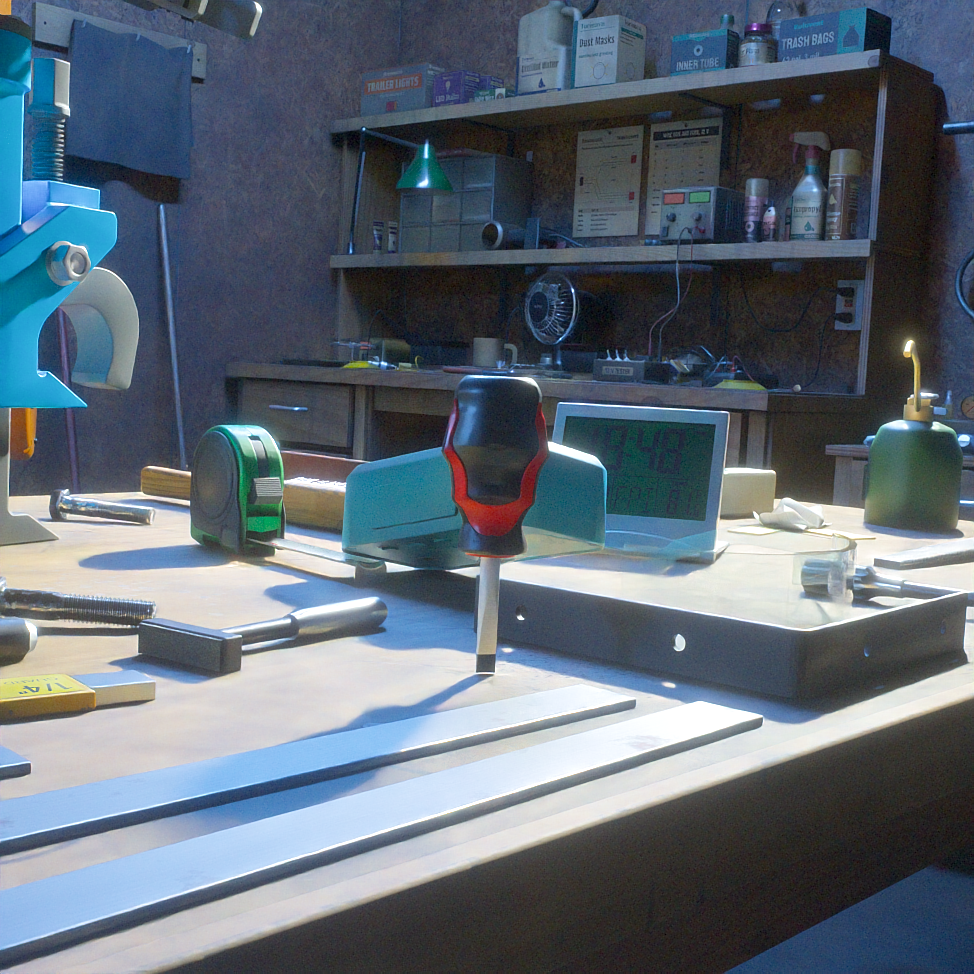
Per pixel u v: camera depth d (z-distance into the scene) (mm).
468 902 313
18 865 297
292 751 383
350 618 567
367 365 3482
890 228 2890
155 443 3636
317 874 301
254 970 268
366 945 290
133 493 1095
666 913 373
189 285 3667
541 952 334
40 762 372
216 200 3704
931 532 1105
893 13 3056
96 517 904
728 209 3119
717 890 392
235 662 490
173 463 3683
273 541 782
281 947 272
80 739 396
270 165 3825
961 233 2965
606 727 427
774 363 3287
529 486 493
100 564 723
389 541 696
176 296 3640
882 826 644
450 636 576
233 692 461
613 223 3596
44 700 418
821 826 434
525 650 555
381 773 378
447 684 488
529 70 3517
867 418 2908
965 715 508
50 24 3286
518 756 390
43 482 3408
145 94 3432
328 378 3450
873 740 455
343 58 3979
